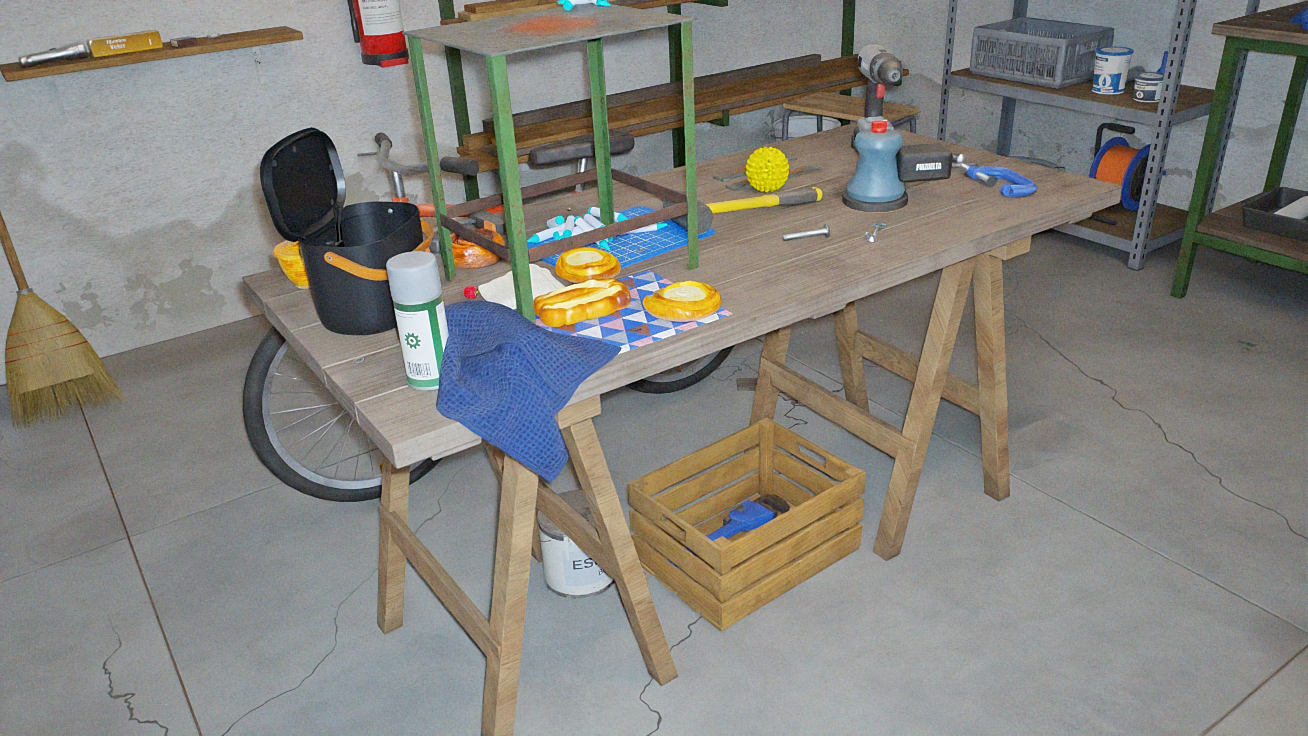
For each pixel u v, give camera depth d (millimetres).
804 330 3155
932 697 1812
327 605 2109
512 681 1628
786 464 2284
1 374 3069
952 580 2087
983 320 2051
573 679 1891
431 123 1569
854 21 4460
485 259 1713
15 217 2937
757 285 1601
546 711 1825
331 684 1908
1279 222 2990
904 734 1741
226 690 1907
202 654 1997
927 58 4428
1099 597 2022
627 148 2462
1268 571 2067
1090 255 3582
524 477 1486
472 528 2323
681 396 2821
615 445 2610
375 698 1872
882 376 2870
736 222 1862
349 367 1413
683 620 2019
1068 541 2181
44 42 2821
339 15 3245
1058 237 3748
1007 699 1799
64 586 2205
